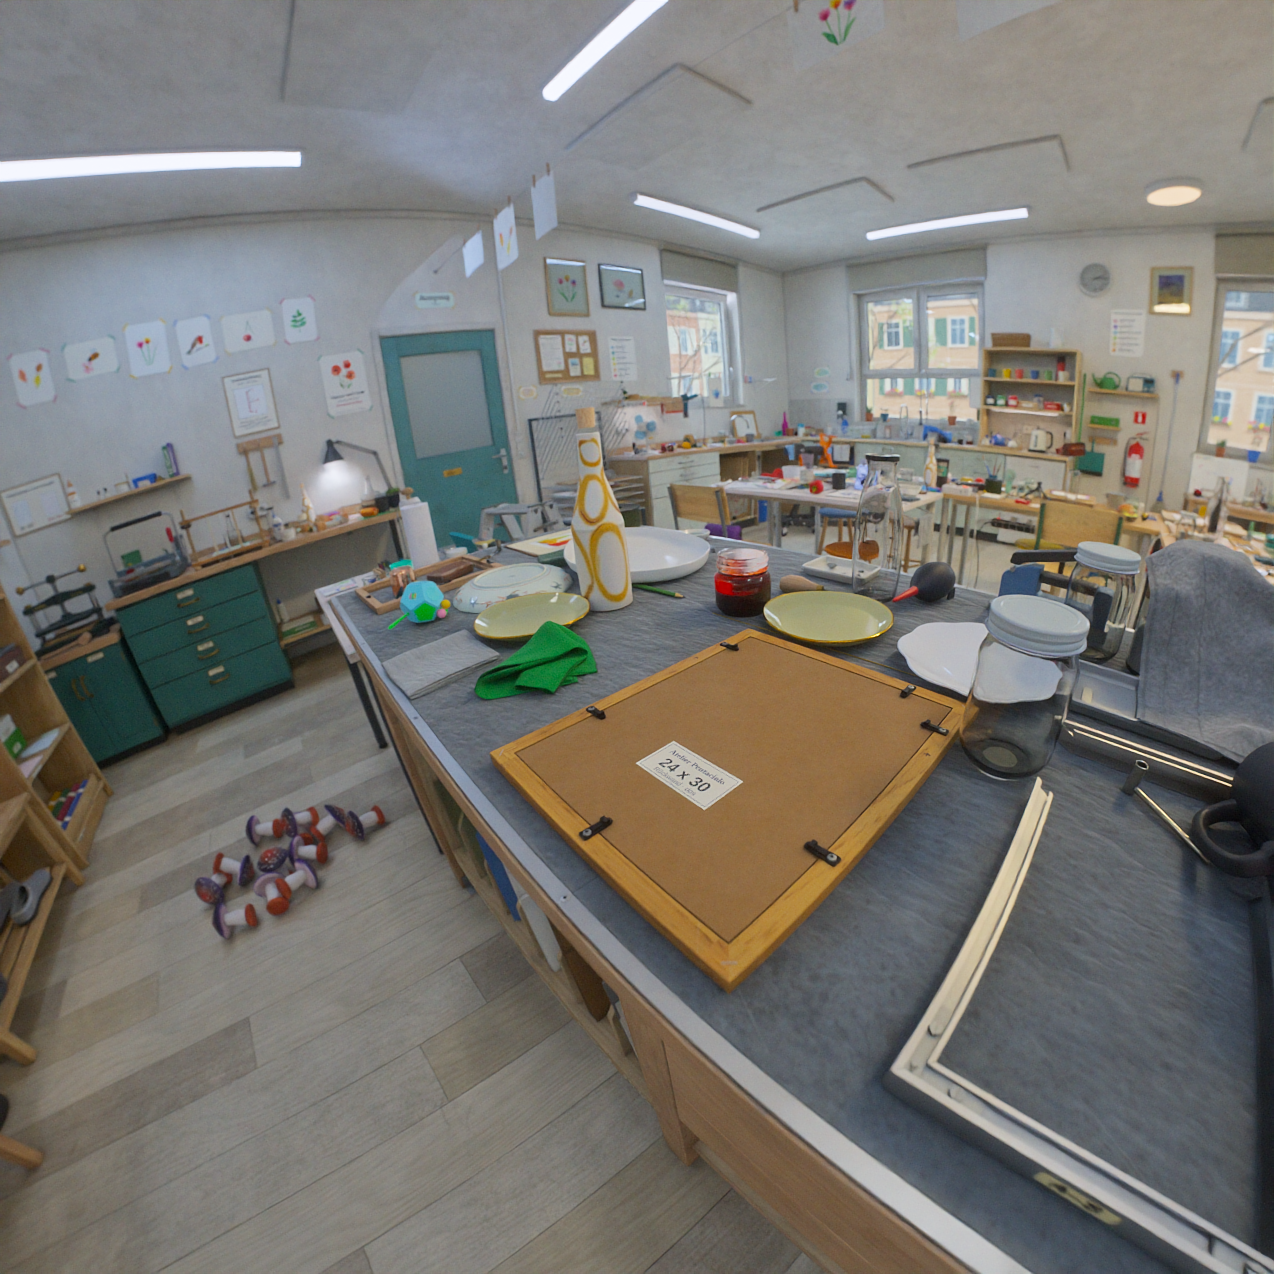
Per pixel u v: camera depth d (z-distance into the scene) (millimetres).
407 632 730
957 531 4463
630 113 1860
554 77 1509
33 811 1122
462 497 3639
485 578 861
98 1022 784
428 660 615
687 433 4931
